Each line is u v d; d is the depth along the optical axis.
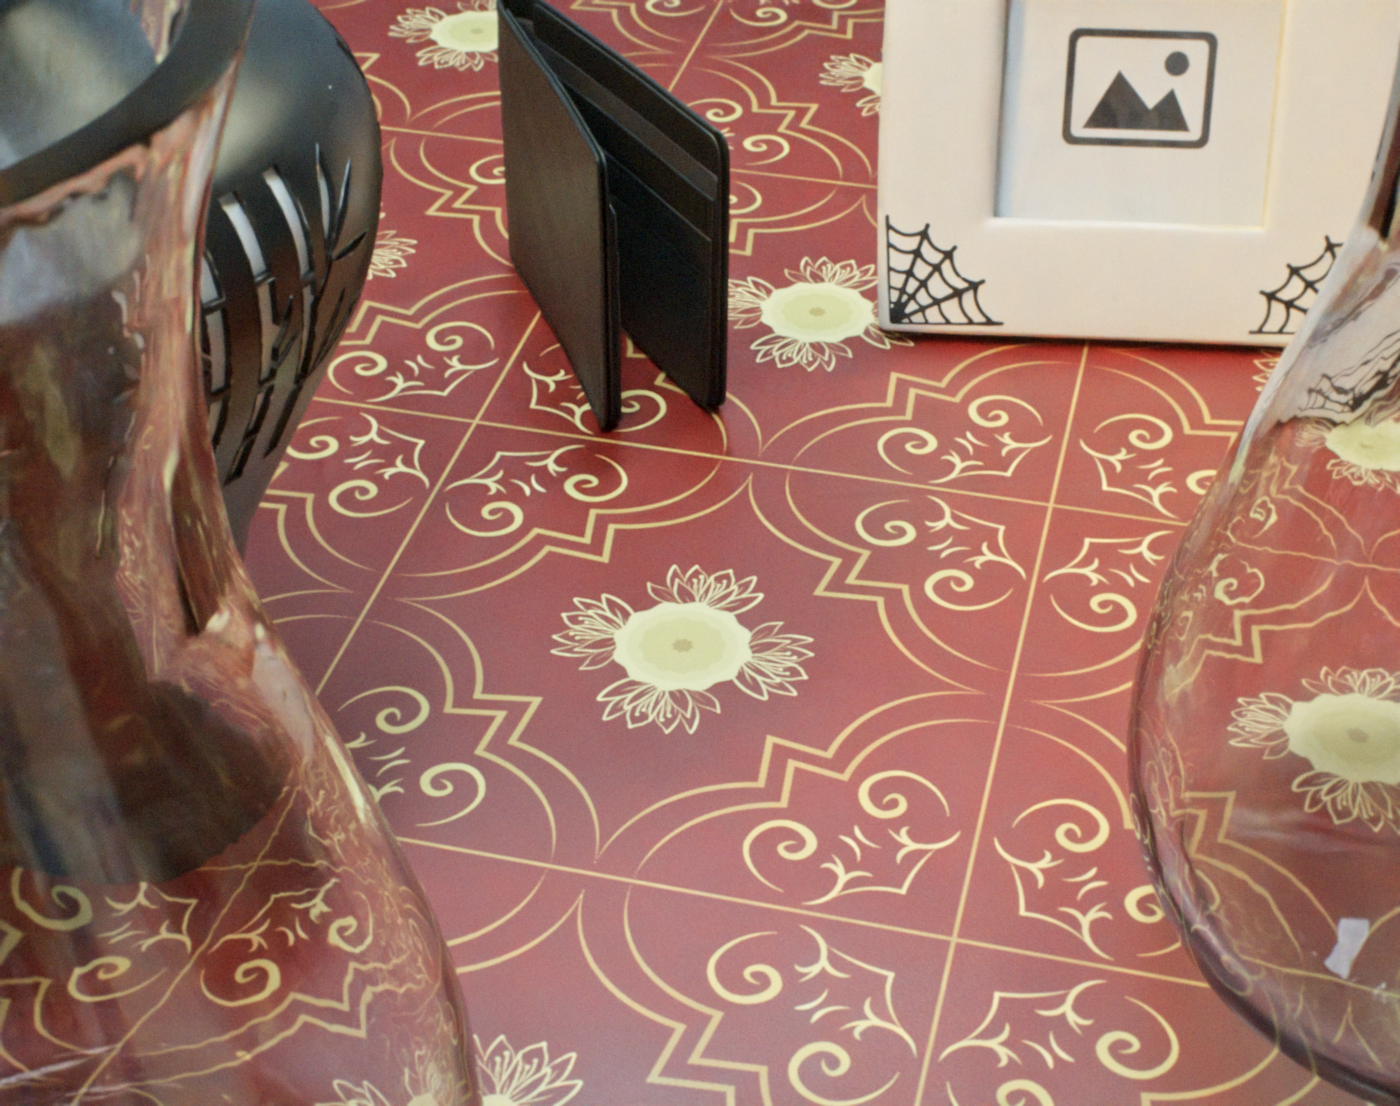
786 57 0.826
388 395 0.653
